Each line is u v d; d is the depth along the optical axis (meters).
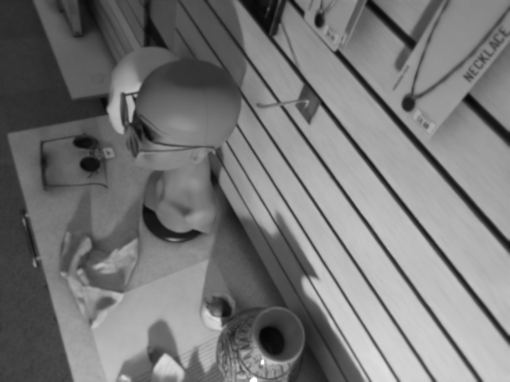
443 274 0.458
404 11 0.408
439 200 0.435
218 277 0.888
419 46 0.376
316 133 0.593
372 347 0.620
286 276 0.818
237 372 0.662
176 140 0.633
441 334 0.487
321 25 0.455
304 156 0.638
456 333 0.466
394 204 0.495
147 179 0.995
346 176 0.561
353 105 0.509
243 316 0.718
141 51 0.864
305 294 0.764
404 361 0.562
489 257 0.401
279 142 0.692
